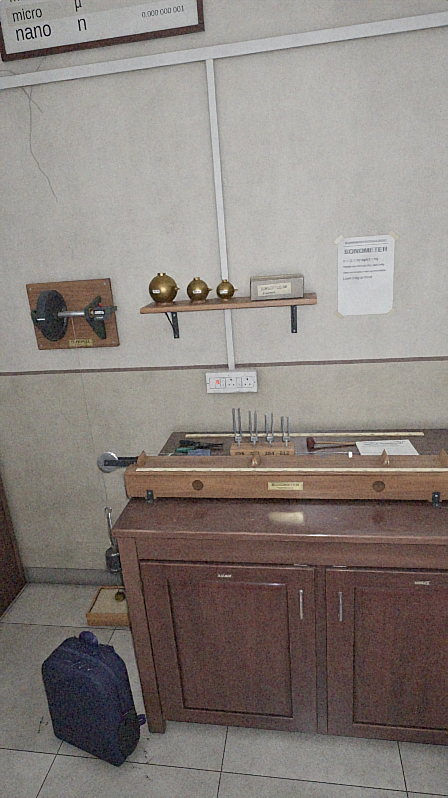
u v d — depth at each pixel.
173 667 1.715
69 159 1.988
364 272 1.954
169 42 1.803
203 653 1.673
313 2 1.698
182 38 1.792
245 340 2.118
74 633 2.361
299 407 2.178
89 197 2.025
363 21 1.694
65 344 2.228
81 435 2.394
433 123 1.758
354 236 1.918
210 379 2.143
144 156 1.941
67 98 1.916
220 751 1.770
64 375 2.304
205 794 1.638
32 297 2.180
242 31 1.757
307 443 2.013
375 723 1.663
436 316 1.967
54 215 2.070
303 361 2.109
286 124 1.830
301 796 1.610
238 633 1.622
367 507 1.568
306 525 1.501
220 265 2.032
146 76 1.850
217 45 1.769
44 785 1.706
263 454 1.938
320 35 1.712
